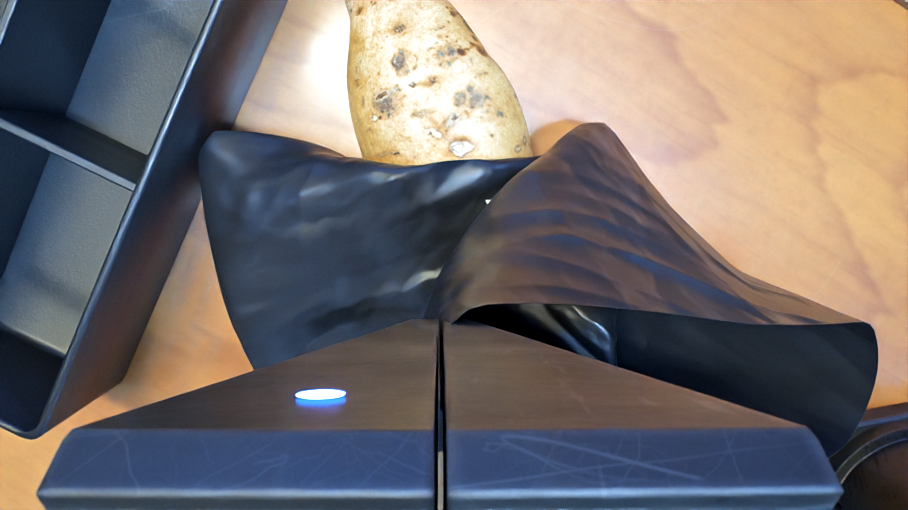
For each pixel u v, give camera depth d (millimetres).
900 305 254
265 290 219
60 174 249
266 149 216
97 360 224
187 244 255
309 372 71
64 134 217
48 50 219
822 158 247
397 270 210
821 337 189
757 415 51
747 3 240
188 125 207
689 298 147
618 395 59
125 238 201
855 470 242
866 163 247
